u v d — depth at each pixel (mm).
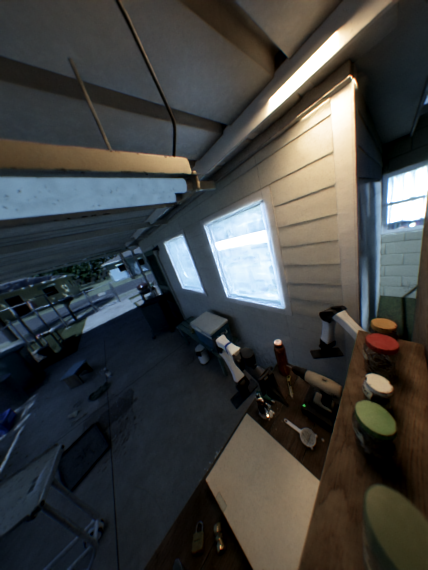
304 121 763
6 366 2961
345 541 253
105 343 4078
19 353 3076
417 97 1033
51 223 1182
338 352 1035
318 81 627
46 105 410
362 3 373
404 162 1969
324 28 426
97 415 2099
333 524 270
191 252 2163
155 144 688
